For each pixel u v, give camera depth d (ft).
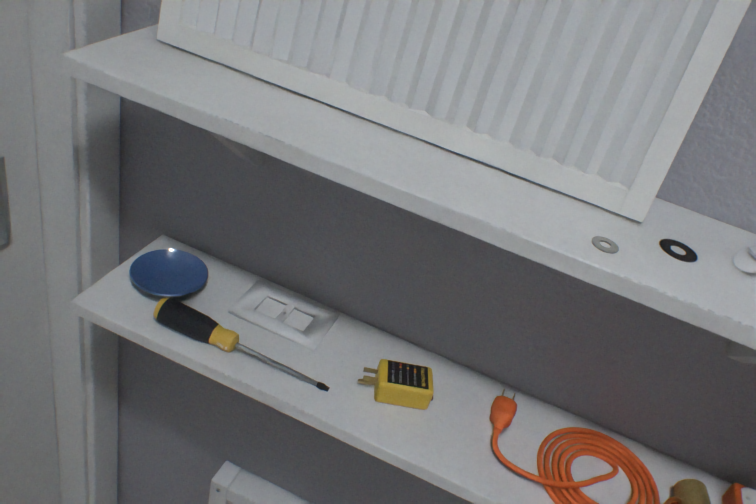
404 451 2.251
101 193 2.750
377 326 2.739
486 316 2.527
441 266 2.494
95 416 3.422
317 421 2.293
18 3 2.281
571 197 1.944
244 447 3.428
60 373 3.297
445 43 1.950
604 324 2.366
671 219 1.978
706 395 2.355
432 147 2.006
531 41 1.833
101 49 2.036
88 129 2.524
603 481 2.343
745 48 1.820
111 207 2.853
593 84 1.825
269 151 1.845
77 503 3.850
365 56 2.013
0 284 2.726
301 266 2.733
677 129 1.784
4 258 2.690
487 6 1.859
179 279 2.673
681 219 1.994
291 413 2.321
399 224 2.473
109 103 2.578
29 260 2.835
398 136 2.014
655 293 1.639
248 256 2.810
